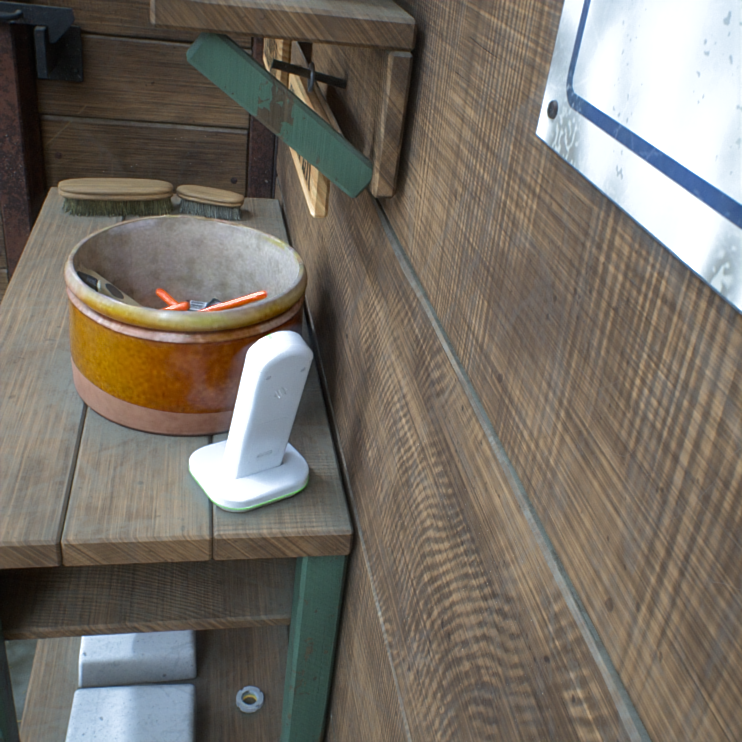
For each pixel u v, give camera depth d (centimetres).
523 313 40.7
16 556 73.4
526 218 40.4
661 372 28.6
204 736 115.4
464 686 48.6
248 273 103.8
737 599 24.5
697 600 26.4
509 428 42.3
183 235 102.2
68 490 79.5
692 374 26.8
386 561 68.2
